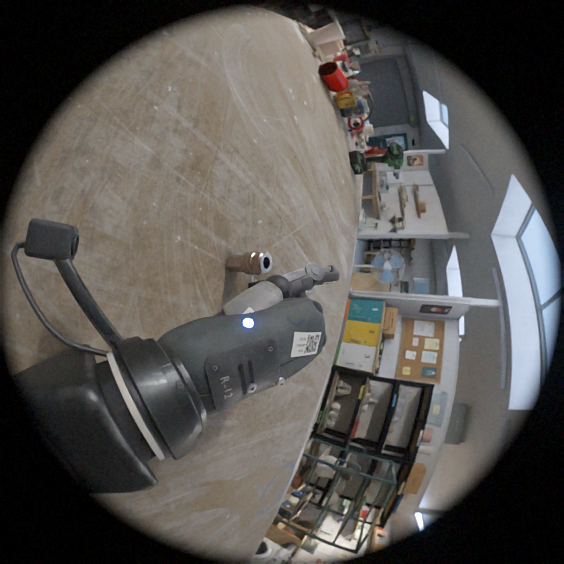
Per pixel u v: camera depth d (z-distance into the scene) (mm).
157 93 113
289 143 320
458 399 2038
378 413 1962
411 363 2060
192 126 157
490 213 1548
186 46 110
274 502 368
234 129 206
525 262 1189
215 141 186
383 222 3375
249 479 269
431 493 1357
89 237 101
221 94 176
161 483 131
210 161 186
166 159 144
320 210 453
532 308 994
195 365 78
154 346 74
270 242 291
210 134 178
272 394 320
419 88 2870
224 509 207
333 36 369
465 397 1819
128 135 107
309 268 150
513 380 886
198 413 68
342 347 2229
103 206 106
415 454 1205
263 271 196
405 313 2385
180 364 75
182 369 74
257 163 252
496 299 1434
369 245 6746
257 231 265
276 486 367
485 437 954
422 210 2910
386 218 3383
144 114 112
